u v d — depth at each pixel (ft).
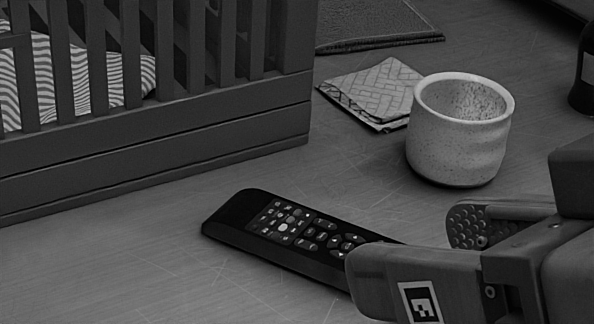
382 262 1.108
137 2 2.170
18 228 2.280
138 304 2.087
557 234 0.915
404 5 3.457
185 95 2.386
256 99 2.498
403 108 2.823
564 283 0.842
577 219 0.948
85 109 2.544
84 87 2.732
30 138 2.187
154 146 2.394
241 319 2.070
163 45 2.268
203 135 2.463
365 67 3.105
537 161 2.695
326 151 2.663
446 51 3.245
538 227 0.952
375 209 2.448
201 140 2.467
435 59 3.188
